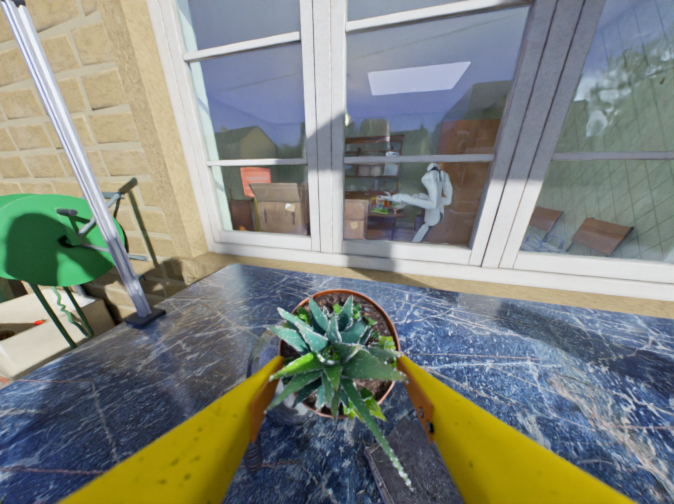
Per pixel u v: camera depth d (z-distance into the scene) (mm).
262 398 80
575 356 409
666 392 338
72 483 241
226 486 55
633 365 388
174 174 896
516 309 554
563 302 654
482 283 771
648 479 241
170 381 364
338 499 230
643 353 414
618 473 247
